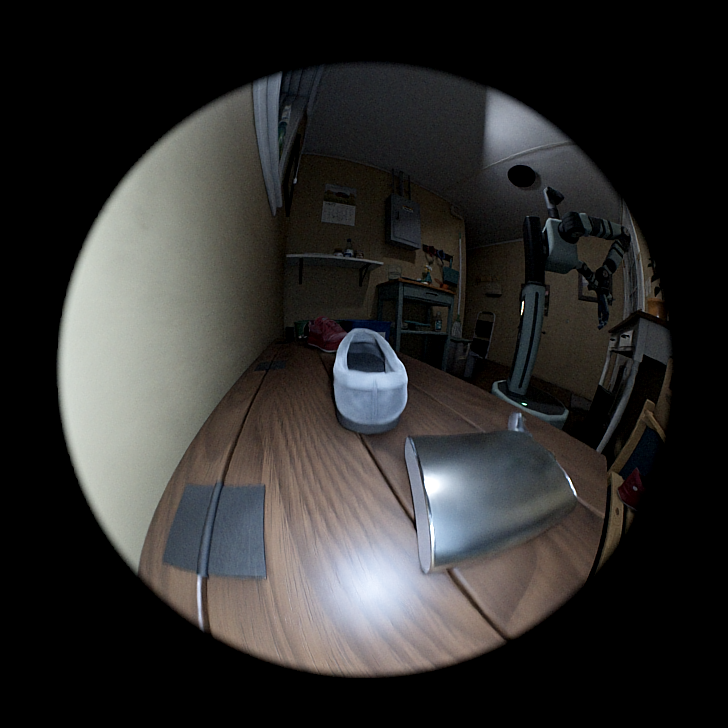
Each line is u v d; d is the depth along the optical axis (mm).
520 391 641
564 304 1146
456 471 74
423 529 53
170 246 62
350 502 80
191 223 77
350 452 123
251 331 373
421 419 169
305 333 665
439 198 1199
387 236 1154
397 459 116
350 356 360
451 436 110
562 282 1088
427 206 1199
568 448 84
